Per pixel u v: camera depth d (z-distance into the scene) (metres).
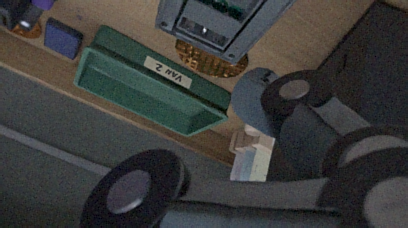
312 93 0.067
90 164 0.592
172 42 0.453
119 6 0.414
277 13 0.255
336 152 0.051
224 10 0.296
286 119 0.066
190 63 0.478
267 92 0.075
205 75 0.509
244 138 0.633
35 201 0.550
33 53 0.587
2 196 0.528
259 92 0.078
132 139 0.656
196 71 0.506
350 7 0.308
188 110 0.648
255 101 0.078
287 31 0.366
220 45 0.317
